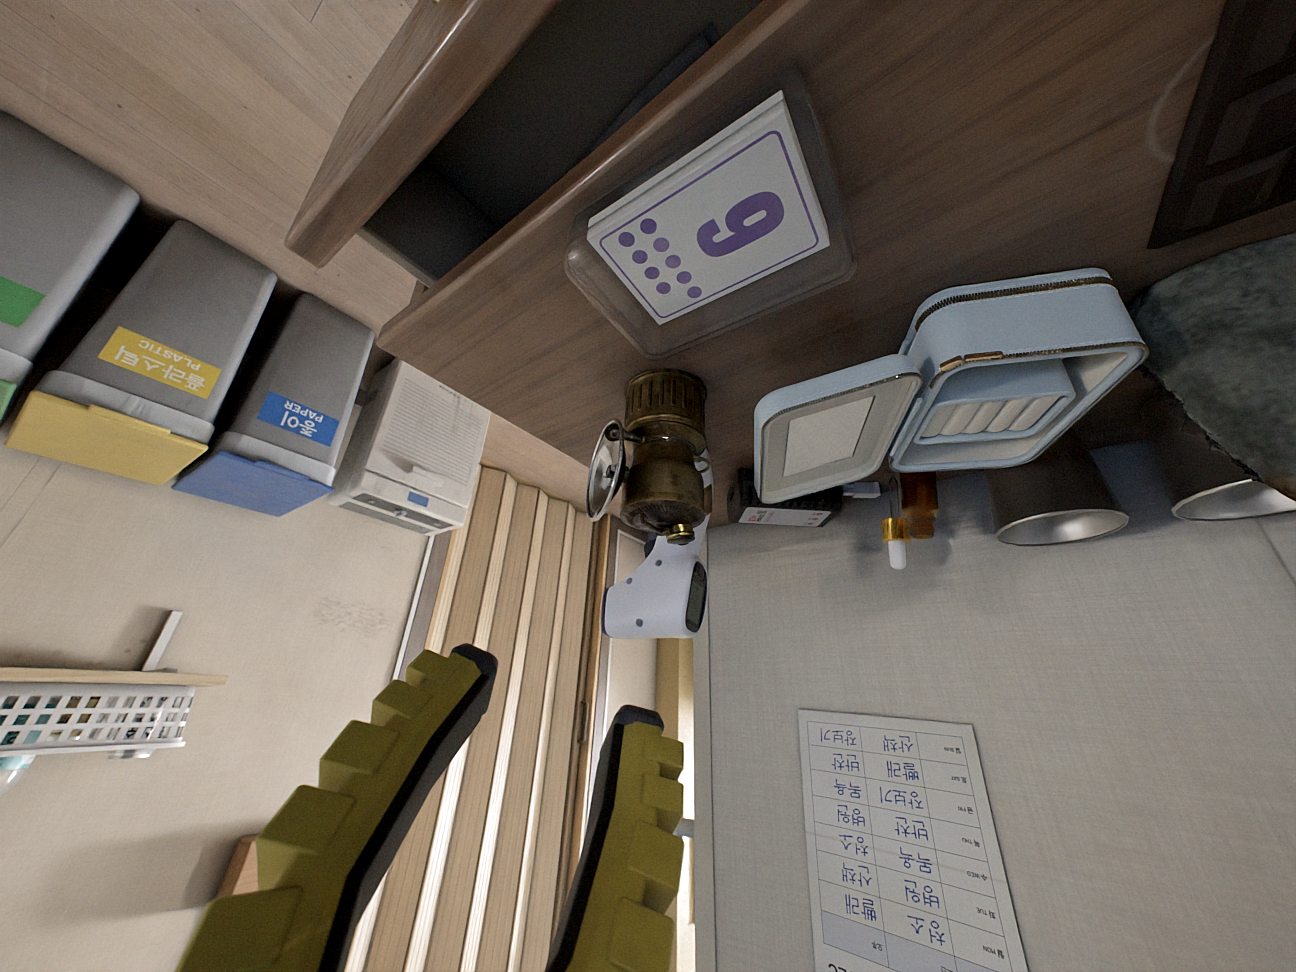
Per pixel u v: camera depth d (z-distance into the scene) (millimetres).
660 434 294
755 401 335
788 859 407
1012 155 192
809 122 183
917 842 362
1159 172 198
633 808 111
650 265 219
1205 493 282
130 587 1166
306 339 1264
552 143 306
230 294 1161
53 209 981
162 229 1170
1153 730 319
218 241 1174
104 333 983
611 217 204
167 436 996
